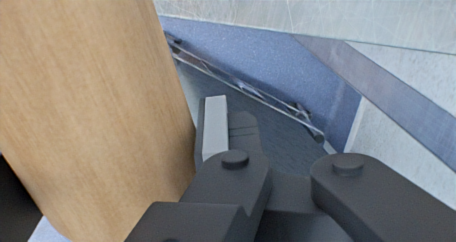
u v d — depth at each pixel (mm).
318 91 1494
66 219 103
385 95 724
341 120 1499
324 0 389
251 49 1375
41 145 89
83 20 79
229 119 117
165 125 99
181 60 1107
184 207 63
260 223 80
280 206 79
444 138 603
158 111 96
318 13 393
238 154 84
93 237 105
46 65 79
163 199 104
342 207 69
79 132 88
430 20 421
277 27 390
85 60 81
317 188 76
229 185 77
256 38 1364
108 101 87
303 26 395
